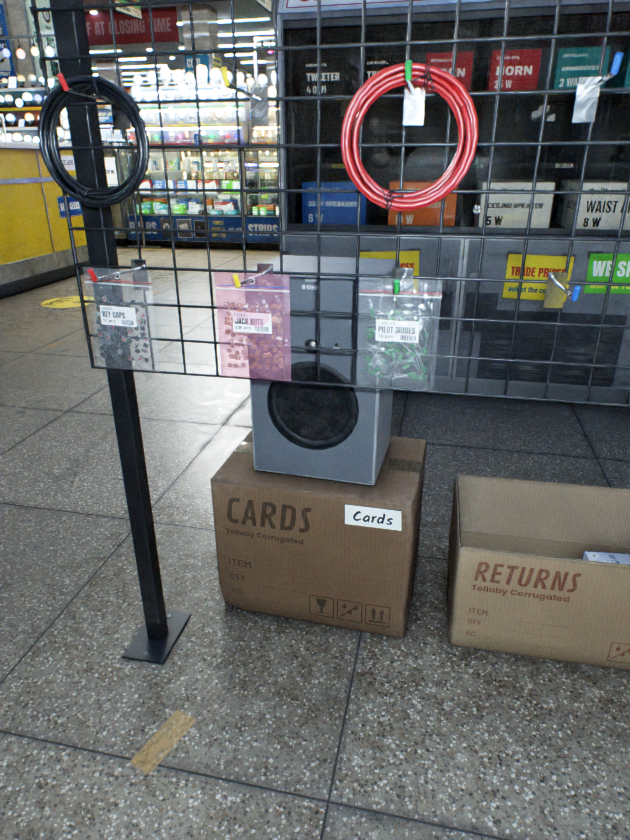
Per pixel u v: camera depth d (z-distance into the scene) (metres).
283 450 1.066
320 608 1.138
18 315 3.478
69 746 0.917
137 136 0.659
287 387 1.017
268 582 1.145
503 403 2.193
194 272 4.780
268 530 1.095
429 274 2.077
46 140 0.690
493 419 2.059
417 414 2.103
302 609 1.151
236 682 1.028
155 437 1.939
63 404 2.205
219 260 5.344
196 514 1.516
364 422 1.001
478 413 2.108
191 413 2.121
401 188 0.699
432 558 1.345
